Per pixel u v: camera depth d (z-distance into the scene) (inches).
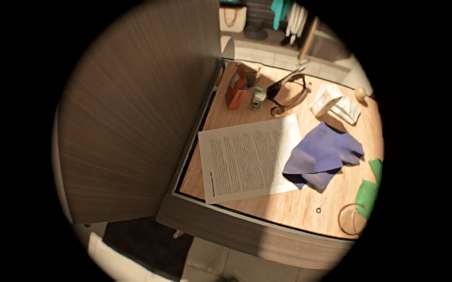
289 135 16.23
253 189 14.58
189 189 15.05
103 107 6.20
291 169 13.74
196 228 13.75
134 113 8.29
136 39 6.69
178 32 9.86
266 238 13.00
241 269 42.39
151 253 45.42
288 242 12.70
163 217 14.28
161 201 14.84
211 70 19.20
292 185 14.41
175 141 14.54
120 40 5.83
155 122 10.55
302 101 17.67
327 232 12.61
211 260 43.93
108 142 7.00
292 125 16.33
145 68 8.04
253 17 69.60
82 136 5.53
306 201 13.80
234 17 65.96
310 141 15.15
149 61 8.16
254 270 41.98
